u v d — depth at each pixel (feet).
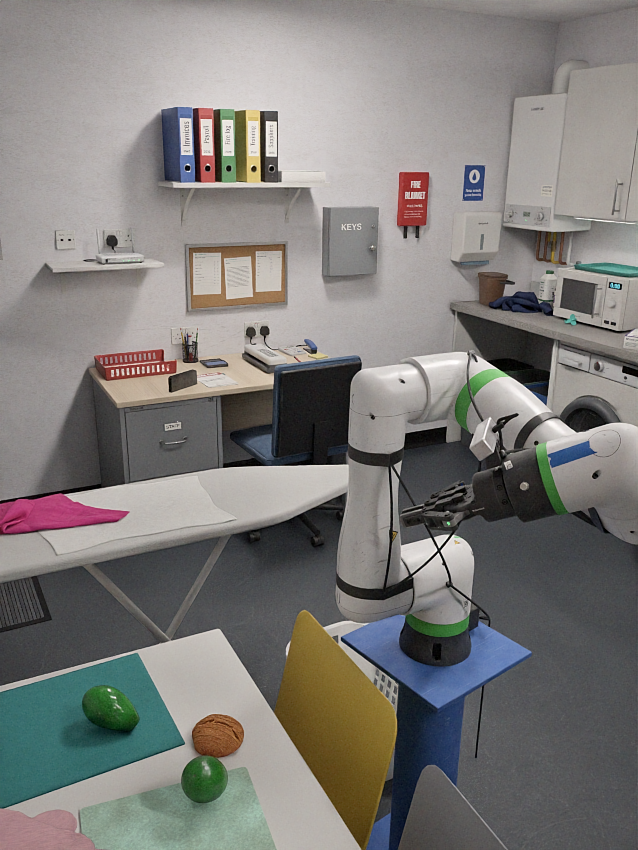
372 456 4.430
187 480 6.802
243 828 3.848
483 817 6.884
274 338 13.651
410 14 12.957
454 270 14.962
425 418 4.482
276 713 5.439
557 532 12.229
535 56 14.317
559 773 7.393
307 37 12.291
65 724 4.543
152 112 11.579
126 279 12.161
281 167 12.751
